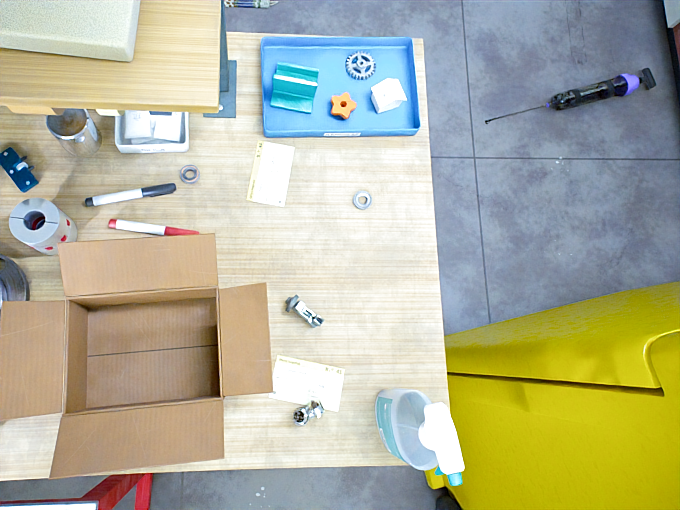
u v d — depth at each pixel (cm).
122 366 86.3
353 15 208.8
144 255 77.9
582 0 218.2
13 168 91.6
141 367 86.5
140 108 56.0
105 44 53.0
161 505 163.8
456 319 184.2
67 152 94.3
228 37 102.0
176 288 79.9
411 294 93.3
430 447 68.0
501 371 102.7
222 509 164.8
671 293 127.3
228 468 84.5
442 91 204.2
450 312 184.6
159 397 85.7
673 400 63.6
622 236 196.1
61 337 76.9
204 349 87.9
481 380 112.4
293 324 90.4
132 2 54.3
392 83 97.3
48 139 94.5
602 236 195.6
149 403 79.4
